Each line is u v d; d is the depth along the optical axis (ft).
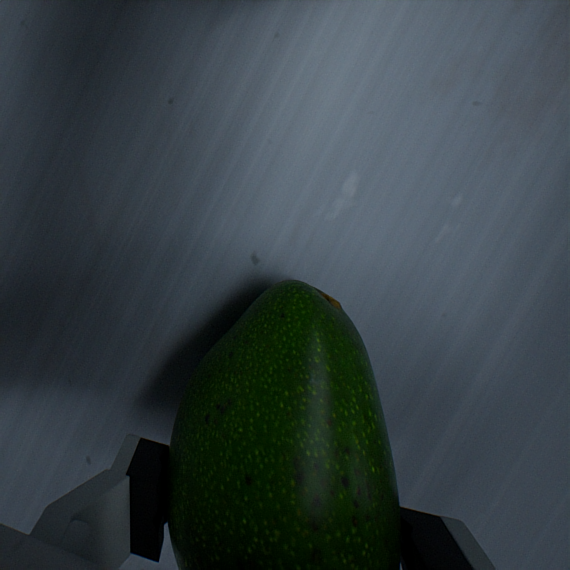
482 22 0.362
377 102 0.380
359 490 0.225
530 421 0.338
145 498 0.283
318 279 0.385
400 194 0.371
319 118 0.392
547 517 0.331
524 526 0.335
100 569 0.197
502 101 0.354
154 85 0.437
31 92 0.475
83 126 0.456
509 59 0.355
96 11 0.459
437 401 0.355
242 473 0.240
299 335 0.288
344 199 0.383
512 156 0.350
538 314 0.340
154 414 0.418
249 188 0.406
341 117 0.387
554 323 0.337
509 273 0.347
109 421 0.430
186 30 0.431
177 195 0.424
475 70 0.361
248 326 0.319
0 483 0.459
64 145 0.460
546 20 0.349
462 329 0.353
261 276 0.398
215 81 0.420
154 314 0.424
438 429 0.354
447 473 0.350
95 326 0.439
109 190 0.444
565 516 0.328
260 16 0.412
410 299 0.365
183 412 0.310
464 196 0.358
